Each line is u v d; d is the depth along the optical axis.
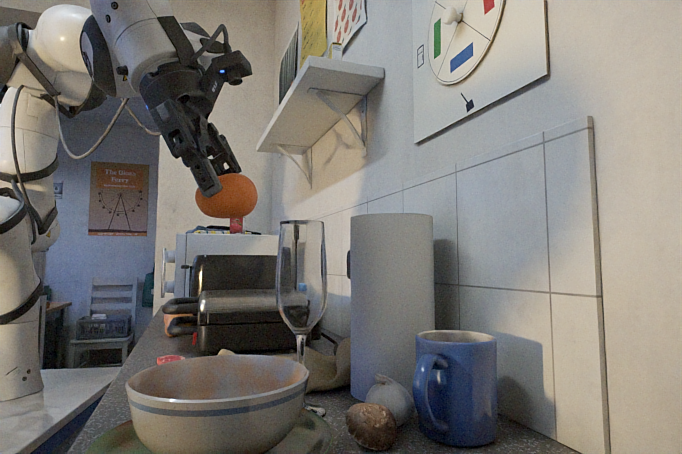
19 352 0.834
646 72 0.342
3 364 0.811
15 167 0.780
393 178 0.764
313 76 0.801
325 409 0.493
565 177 0.404
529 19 0.457
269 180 1.908
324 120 1.049
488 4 0.515
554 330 0.410
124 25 0.487
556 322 0.408
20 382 0.826
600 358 0.365
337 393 0.553
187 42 0.498
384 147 0.804
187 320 0.935
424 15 0.667
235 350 0.762
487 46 0.515
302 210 1.376
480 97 0.531
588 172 0.380
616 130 0.365
